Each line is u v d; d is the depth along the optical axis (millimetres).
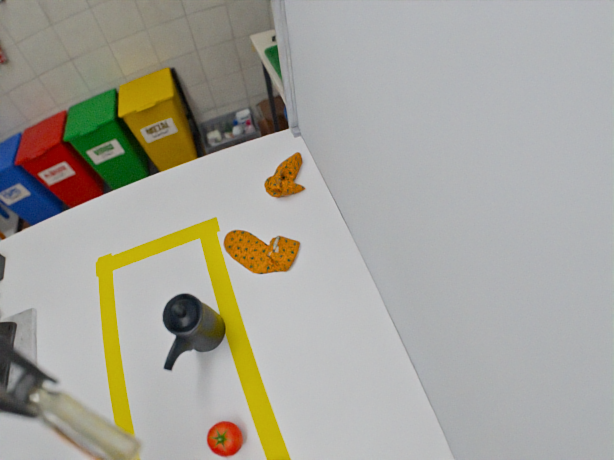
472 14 176
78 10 1146
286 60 652
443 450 482
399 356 564
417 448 488
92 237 720
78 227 738
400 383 542
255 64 1756
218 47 1590
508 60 167
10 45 1108
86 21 1203
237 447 474
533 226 197
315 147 723
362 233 603
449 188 284
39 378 214
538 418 238
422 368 512
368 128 411
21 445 497
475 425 369
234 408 537
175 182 778
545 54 140
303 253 669
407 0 230
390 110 337
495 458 333
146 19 1321
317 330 596
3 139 1448
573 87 133
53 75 1329
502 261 242
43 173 1455
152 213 740
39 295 656
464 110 225
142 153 1790
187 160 1818
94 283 663
